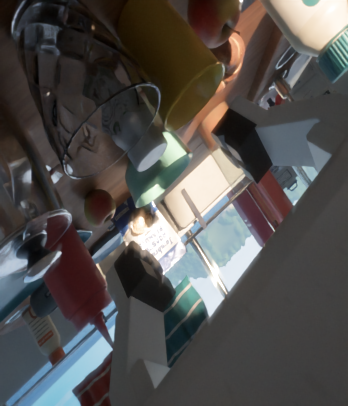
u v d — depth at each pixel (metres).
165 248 0.795
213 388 0.060
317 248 0.059
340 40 0.314
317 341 0.053
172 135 0.563
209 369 0.062
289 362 0.054
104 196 0.561
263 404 0.054
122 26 0.287
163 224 0.806
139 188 0.539
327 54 0.325
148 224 0.789
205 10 0.315
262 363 0.057
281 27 0.346
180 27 0.272
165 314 1.641
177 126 0.321
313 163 0.096
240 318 0.063
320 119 0.080
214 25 0.320
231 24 0.335
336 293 0.054
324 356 0.052
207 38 0.332
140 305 0.099
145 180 0.529
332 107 0.079
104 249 1.052
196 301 1.651
